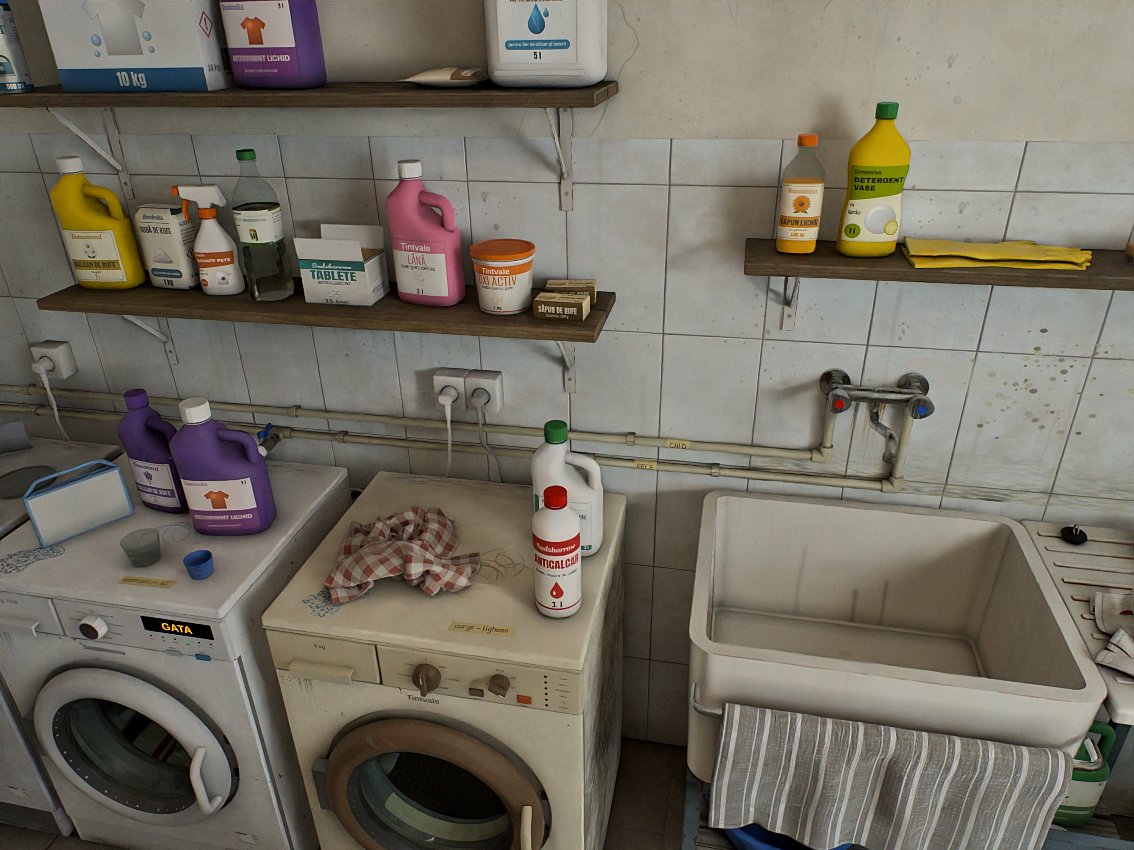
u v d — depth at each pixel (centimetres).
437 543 161.4
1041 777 119.7
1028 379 155.7
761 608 184.2
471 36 148.6
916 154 141.8
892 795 127.2
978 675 166.1
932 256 138.7
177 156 172.4
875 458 170.1
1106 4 126.3
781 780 132.2
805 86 140.6
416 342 180.9
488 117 154.7
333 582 149.7
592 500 153.0
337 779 155.5
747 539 177.2
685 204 154.3
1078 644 131.5
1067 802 176.1
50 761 184.1
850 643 175.2
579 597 143.6
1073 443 159.6
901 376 160.8
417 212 152.3
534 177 158.1
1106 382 152.9
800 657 130.2
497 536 166.4
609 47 144.4
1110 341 149.3
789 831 136.9
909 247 139.7
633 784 211.5
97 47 144.3
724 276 159.2
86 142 165.7
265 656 164.3
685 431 176.8
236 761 170.1
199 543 166.5
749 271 139.6
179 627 151.3
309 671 146.3
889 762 125.2
